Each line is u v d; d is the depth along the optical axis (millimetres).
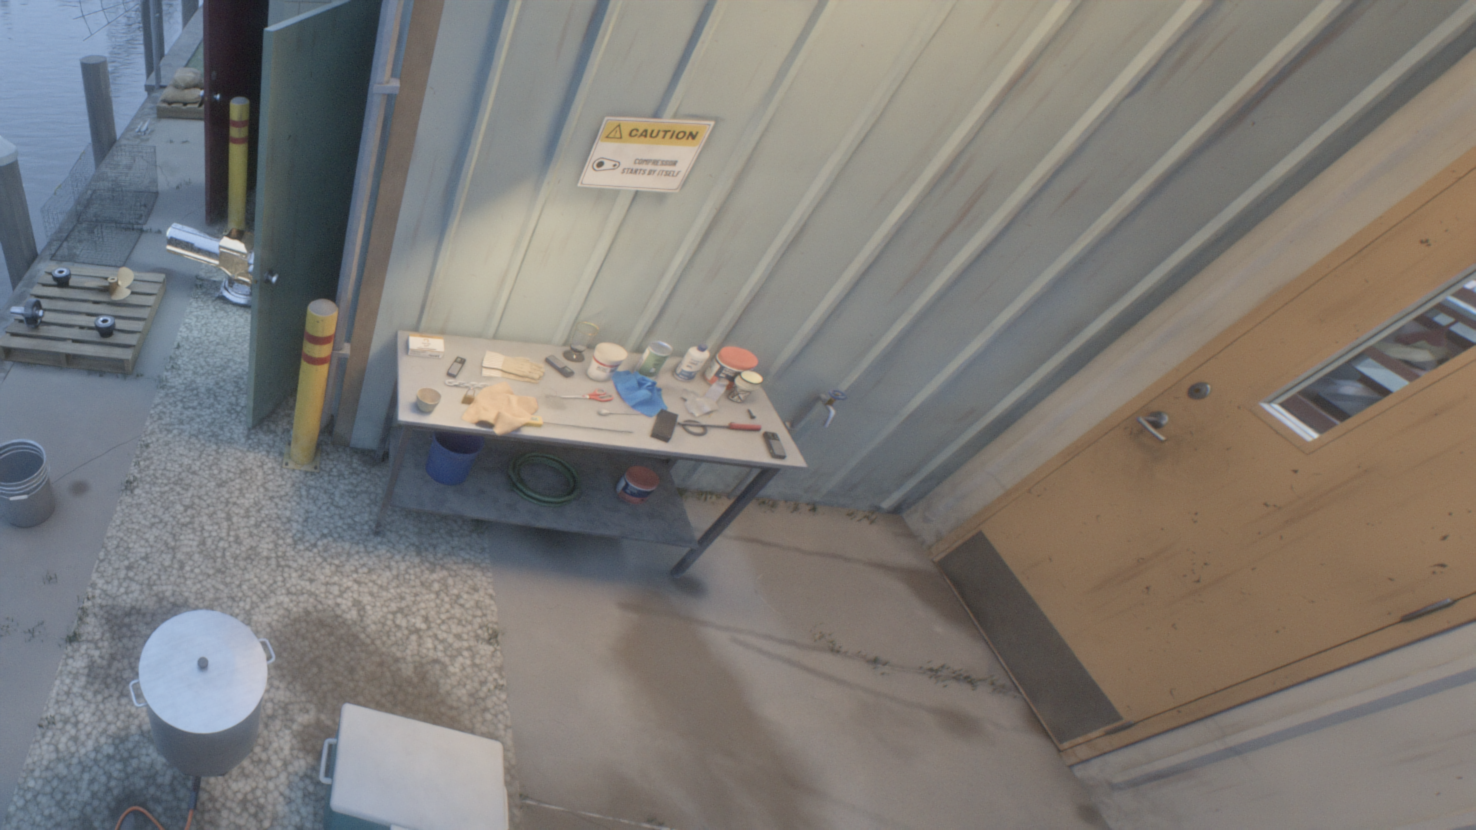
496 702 2745
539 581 3134
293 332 3682
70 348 4252
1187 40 1923
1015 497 2817
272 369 3703
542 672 2828
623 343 2970
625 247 2665
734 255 2603
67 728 2717
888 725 2641
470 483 3235
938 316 2615
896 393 2881
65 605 3112
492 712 2717
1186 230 2251
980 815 2415
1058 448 2692
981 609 2894
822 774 2523
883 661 2822
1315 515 1988
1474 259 1770
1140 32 1930
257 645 2143
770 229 2510
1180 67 1967
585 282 2780
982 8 1961
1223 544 2175
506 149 2493
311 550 3289
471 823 2121
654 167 2415
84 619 3058
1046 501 2700
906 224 2407
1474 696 1695
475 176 2584
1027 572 2735
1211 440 2236
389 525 3381
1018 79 2056
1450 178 1826
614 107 2326
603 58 2231
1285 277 2122
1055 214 2293
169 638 2162
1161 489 2348
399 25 2449
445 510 3125
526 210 2638
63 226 5626
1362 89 1924
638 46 2189
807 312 2706
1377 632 1850
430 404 2679
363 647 2928
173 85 7199
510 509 3119
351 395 3498
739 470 3345
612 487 3195
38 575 3230
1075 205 2263
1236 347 2204
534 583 3127
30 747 2669
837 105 2196
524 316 2971
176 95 7122
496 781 2205
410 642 2938
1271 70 1917
